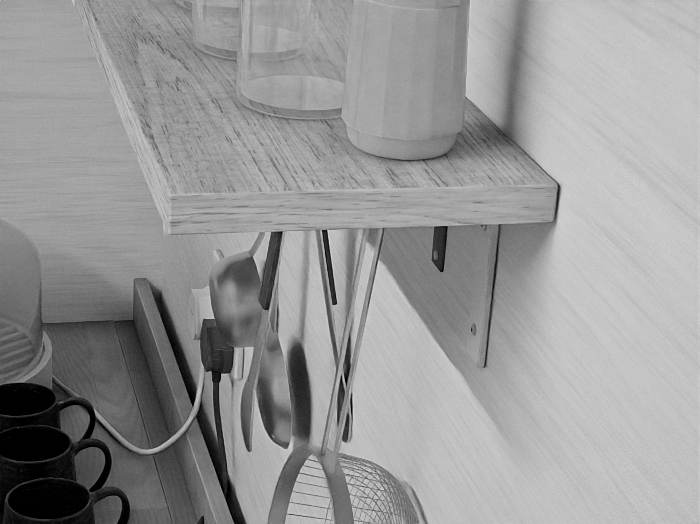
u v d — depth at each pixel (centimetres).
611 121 79.2
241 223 81.9
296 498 148.9
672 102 72.8
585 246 82.8
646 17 75.0
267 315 124.6
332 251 132.8
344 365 130.4
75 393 203.4
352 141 88.1
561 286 86.0
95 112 214.1
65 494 168.4
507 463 94.9
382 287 119.0
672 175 73.0
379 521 122.0
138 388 207.1
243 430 129.4
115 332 221.7
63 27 208.9
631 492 78.5
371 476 123.8
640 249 76.5
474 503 100.9
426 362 109.4
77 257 220.9
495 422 96.7
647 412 76.4
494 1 94.3
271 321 142.0
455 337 103.3
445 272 104.8
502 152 89.4
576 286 84.1
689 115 71.2
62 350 215.7
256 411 165.1
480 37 96.8
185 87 96.9
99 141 215.6
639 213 76.5
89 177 217.1
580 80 82.6
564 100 84.8
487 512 98.6
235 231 82.0
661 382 74.9
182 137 88.4
